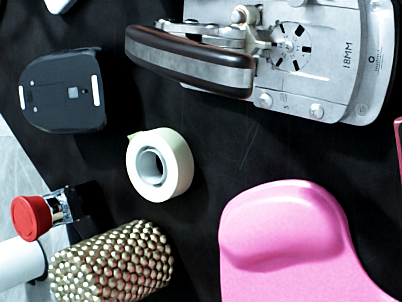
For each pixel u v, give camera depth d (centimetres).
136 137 42.3
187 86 38.9
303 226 35.9
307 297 38.7
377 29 30.2
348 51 30.5
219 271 43.5
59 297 42.0
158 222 46.0
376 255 35.4
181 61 22.2
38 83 44.8
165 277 45.1
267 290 40.6
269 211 37.0
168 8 40.0
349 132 34.4
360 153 34.3
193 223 43.8
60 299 42.0
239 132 39.1
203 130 40.9
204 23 35.7
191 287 45.7
